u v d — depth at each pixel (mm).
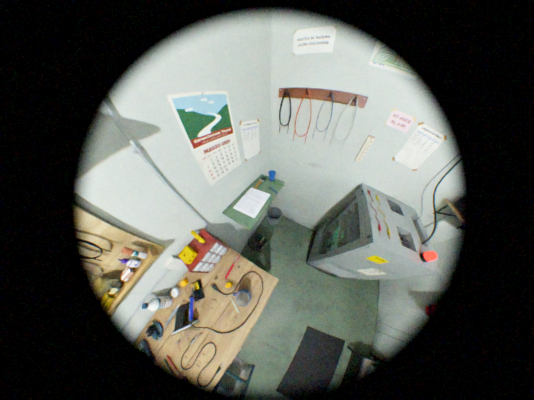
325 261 878
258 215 703
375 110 354
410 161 384
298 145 809
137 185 220
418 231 392
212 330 327
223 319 376
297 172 1028
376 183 635
